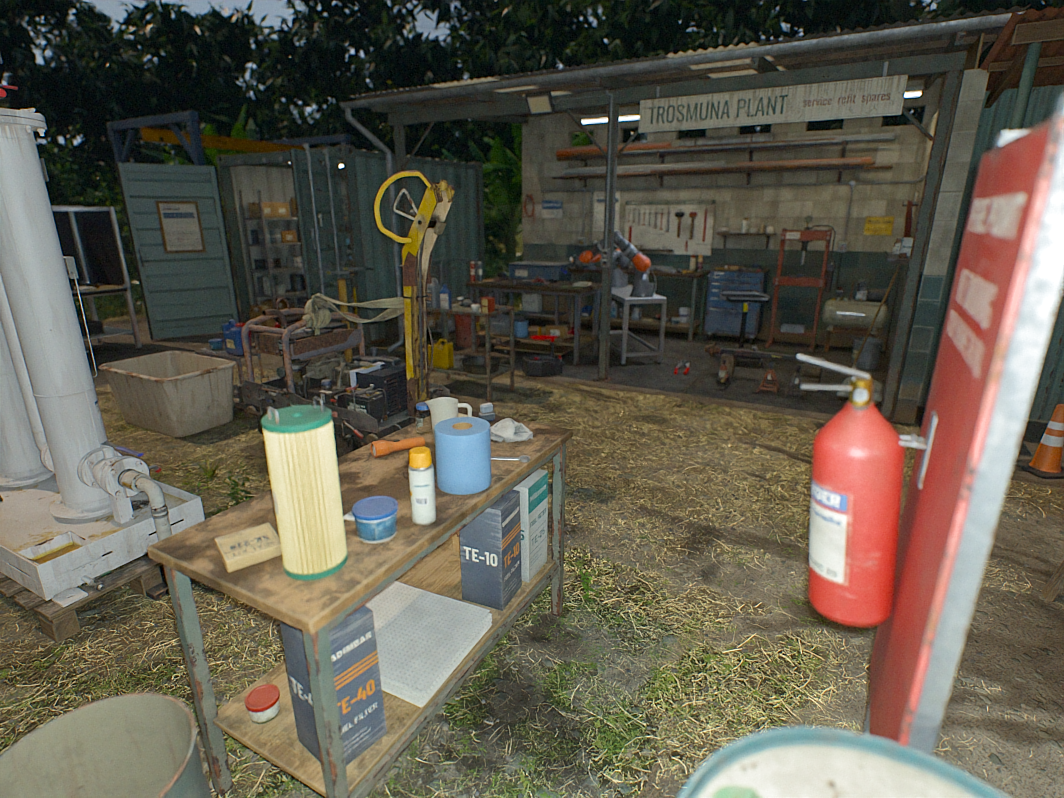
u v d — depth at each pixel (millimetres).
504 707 2053
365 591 1347
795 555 2954
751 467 3984
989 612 2532
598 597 2640
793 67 5488
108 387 5881
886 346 7161
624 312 6461
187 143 8291
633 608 2565
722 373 5927
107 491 2631
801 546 3038
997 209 838
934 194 4320
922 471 1079
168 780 1404
